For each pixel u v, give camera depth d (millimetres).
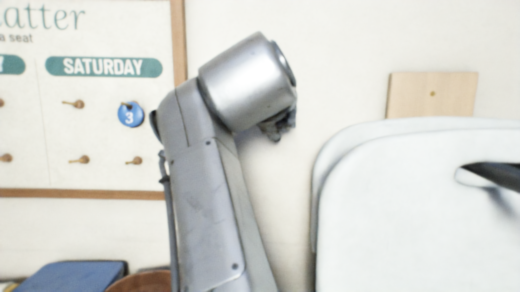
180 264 209
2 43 635
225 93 271
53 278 636
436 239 411
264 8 608
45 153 671
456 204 402
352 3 596
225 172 237
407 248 410
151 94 634
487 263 417
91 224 715
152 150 655
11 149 675
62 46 628
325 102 632
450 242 412
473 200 401
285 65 275
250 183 673
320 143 647
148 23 609
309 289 708
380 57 610
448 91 593
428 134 383
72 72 636
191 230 215
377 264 408
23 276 749
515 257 412
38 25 624
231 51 278
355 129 513
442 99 596
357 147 379
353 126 514
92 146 662
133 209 702
